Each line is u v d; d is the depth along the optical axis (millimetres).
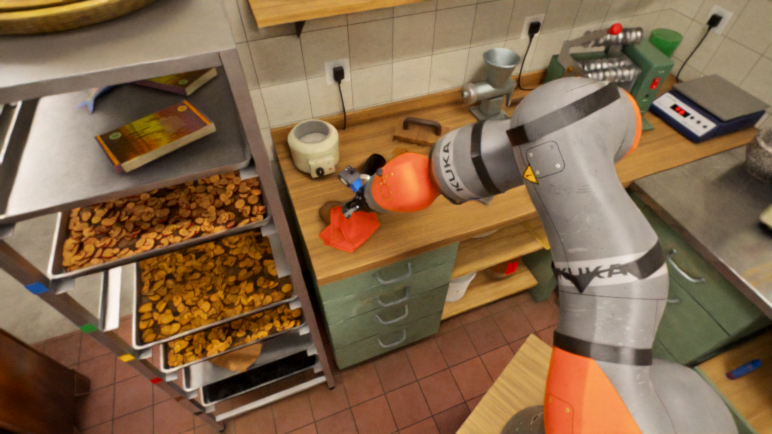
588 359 504
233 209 907
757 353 1368
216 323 1068
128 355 1000
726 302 1171
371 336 1538
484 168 657
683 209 1248
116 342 951
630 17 1647
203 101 892
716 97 1477
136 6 630
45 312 1928
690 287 1267
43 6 577
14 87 507
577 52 1680
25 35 585
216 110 870
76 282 2036
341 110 1457
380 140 1453
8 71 522
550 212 532
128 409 1652
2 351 1291
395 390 1708
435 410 1658
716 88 1516
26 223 2281
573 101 486
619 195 498
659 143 1454
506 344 1843
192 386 1316
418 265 1272
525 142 513
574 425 498
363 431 1606
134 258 807
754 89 1495
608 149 501
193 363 1171
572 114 485
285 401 1676
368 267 1125
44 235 2227
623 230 498
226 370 1350
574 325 533
